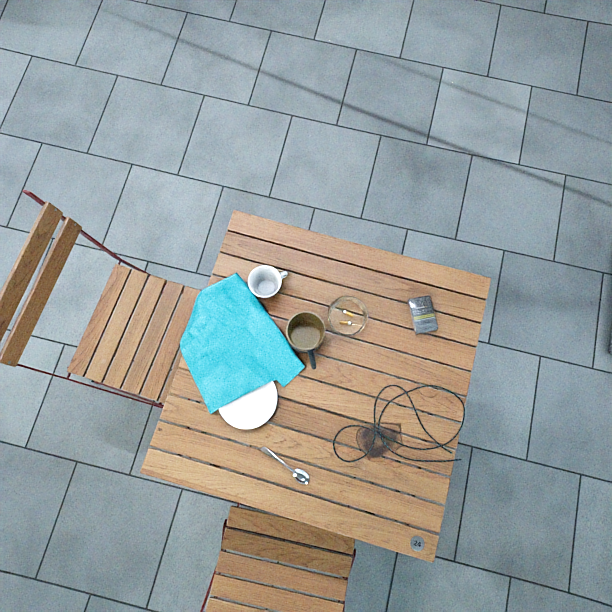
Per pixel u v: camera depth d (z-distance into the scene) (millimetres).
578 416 1977
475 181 2225
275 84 2344
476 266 2128
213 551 1854
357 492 1211
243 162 2246
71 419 1969
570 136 2281
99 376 1551
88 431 1958
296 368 1275
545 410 1983
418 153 2259
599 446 1950
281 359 1283
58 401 1986
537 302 2090
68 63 2366
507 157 2254
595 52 2390
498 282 2111
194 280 2109
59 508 1889
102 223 2171
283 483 1215
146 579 1831
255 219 1384
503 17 2438
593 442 1953
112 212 2183
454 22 2431
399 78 2353
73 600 1815
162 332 1585
